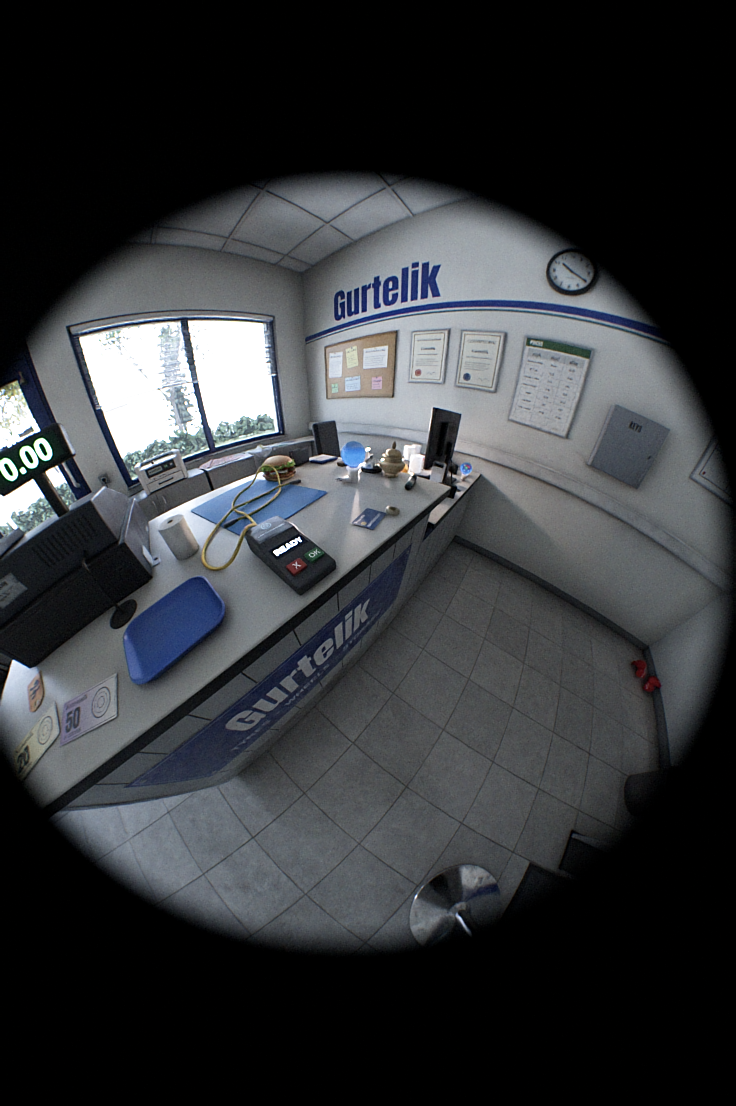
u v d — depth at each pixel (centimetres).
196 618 24.4
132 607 25.2
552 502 106.4
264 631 23.9
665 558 49.4
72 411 55.0
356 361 144.3
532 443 97.6
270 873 28.4
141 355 72.6
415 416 147.4
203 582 28.5
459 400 116.0
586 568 102.9
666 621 52.9
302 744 73.9
